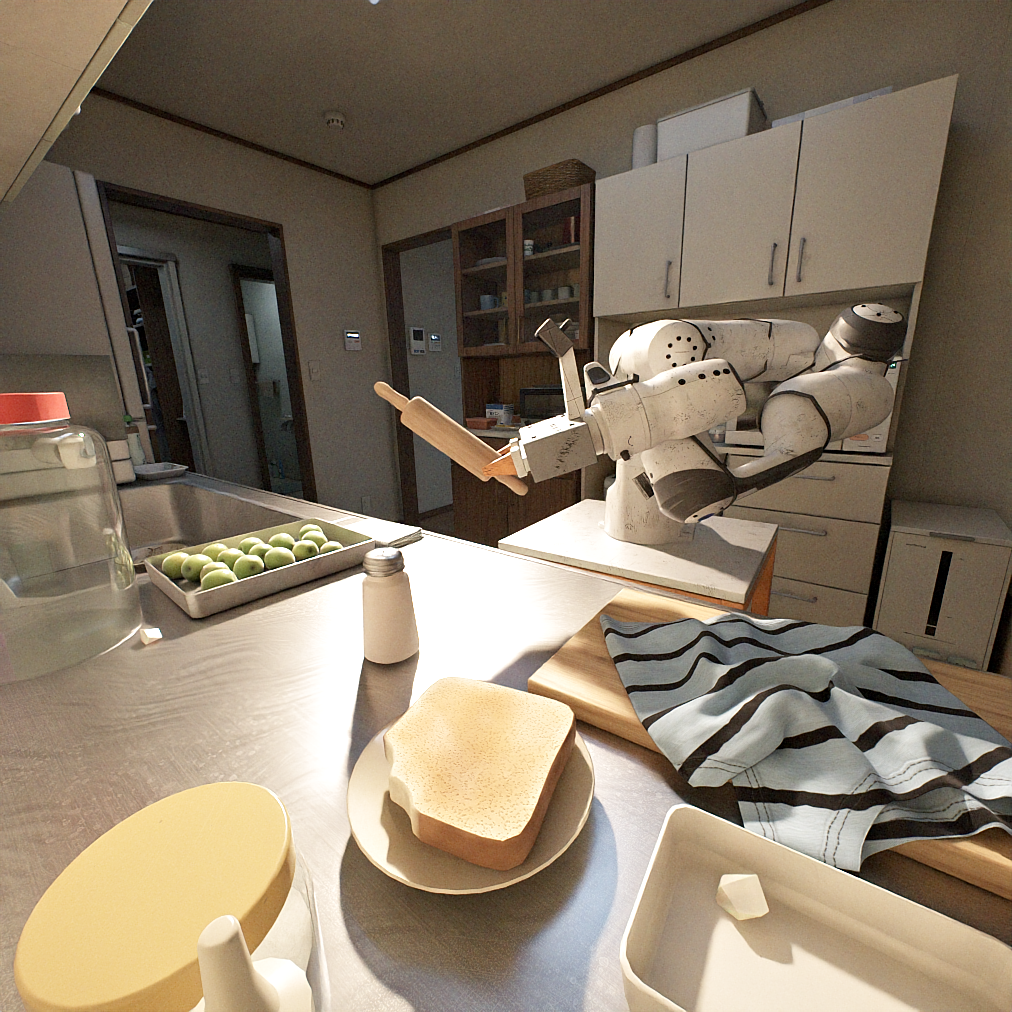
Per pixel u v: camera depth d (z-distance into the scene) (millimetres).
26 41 603
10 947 239
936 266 1638
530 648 493
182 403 4184
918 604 1522
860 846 265
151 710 412
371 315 3326
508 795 268
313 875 271
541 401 2518
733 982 215
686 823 275
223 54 1894
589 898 255
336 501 3303
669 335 729
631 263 1919
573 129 2297
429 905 254
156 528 1374
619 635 462
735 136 1666
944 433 1715
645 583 751
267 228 2760
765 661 361
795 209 1561
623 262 1937
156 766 351
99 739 379
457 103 2267
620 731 366
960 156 1551
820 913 241
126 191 2205
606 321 2136
